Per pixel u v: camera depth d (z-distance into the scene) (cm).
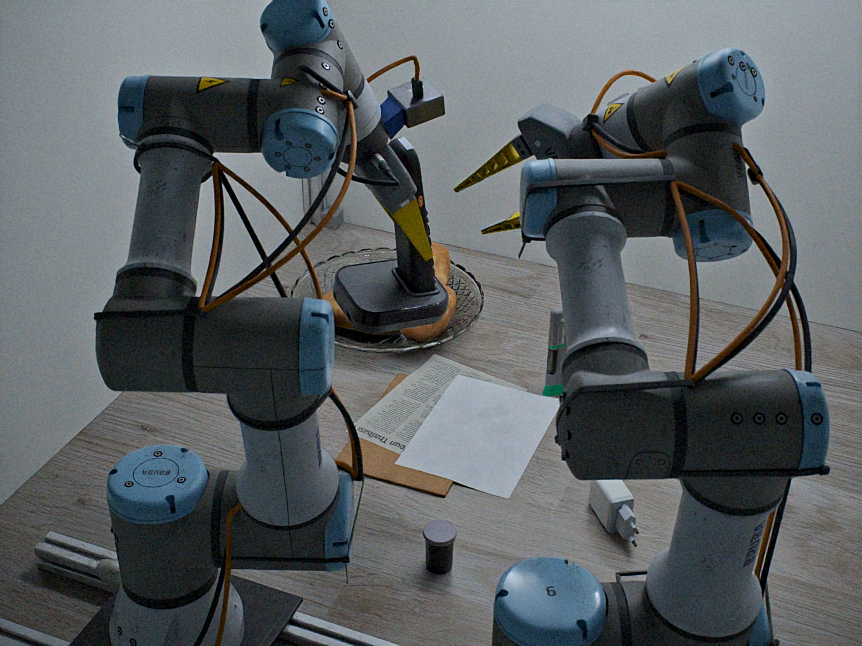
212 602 103.7
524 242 97.1
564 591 95.4
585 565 131.7
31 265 134.1
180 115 97.3
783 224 90.1
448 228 190.5
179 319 88.5
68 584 128.3
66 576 128.9
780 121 161.2
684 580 90.9
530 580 96.3
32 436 141.2
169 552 106.0
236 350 88.0
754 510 83.7
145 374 88.8
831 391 159.9
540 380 161.0
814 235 167.5
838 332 172.1
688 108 95.5
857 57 153.2
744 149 94.5
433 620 124.6
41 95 129.4
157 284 90.6
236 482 104.5
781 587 129.5
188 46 153.9
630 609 95.2
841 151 160.1
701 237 93.0
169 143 95.9
